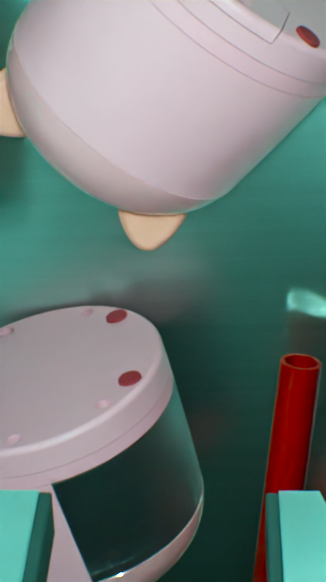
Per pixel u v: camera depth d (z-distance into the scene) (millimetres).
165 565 493
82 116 403
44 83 407
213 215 502
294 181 492
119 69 393
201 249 509
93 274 520
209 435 546
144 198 418
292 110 407
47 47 406
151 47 387
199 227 505
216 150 407
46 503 218
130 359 480
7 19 478
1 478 460
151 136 401
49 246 517
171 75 389
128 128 400
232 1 375
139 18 385
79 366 486
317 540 207
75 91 401
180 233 507
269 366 528
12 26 479
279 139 422
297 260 506
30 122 416
